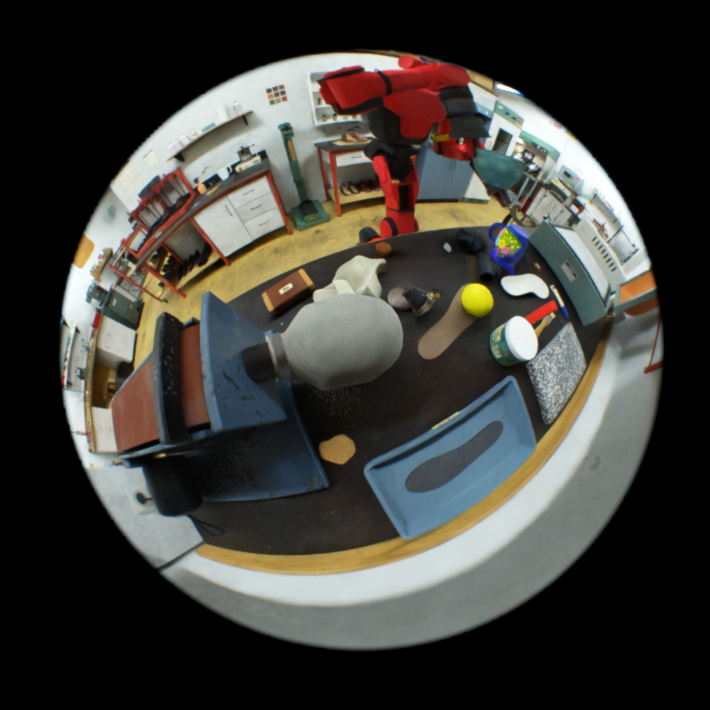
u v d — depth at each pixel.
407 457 0.273
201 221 0.923
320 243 1.567
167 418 0.078
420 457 0.272
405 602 0.068
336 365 0.163
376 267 0.353
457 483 0.251
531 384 0.300
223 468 0.247
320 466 0.264
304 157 1.159
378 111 0.220
